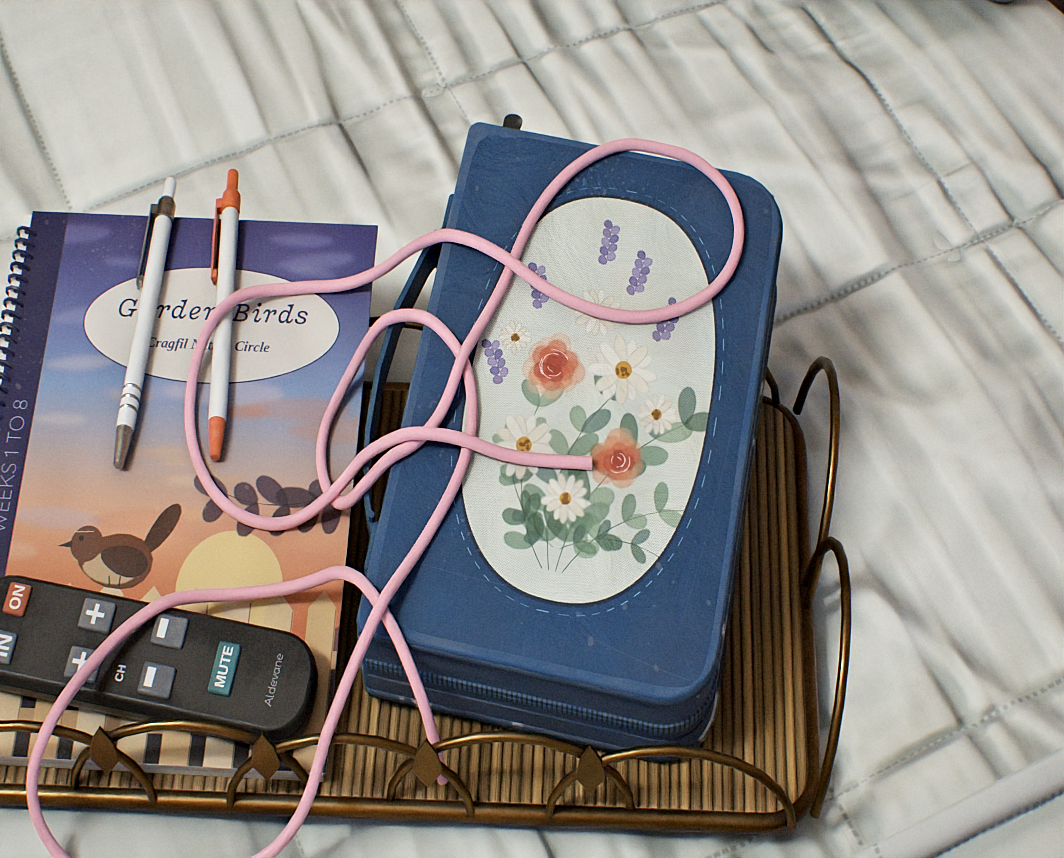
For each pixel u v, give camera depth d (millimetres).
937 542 1143
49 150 1338
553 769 1051
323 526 1100
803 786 1045
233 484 1112
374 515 1067
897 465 1172
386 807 1040
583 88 1362
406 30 1403
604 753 1056
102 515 1105
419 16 1411
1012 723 1082
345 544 1095
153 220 1188
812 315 1248
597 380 1085
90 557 1094
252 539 1097
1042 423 1192
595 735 1048
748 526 1139
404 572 1032
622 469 1062
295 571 1089
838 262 1271
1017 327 1239
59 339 1154
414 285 1137
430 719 1026
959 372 1212
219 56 1374
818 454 1181
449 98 1363
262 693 1038
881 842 1000
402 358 1226
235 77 1363
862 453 1179
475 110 1351
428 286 1256
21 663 1047
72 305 1164
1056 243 1280
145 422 1130
